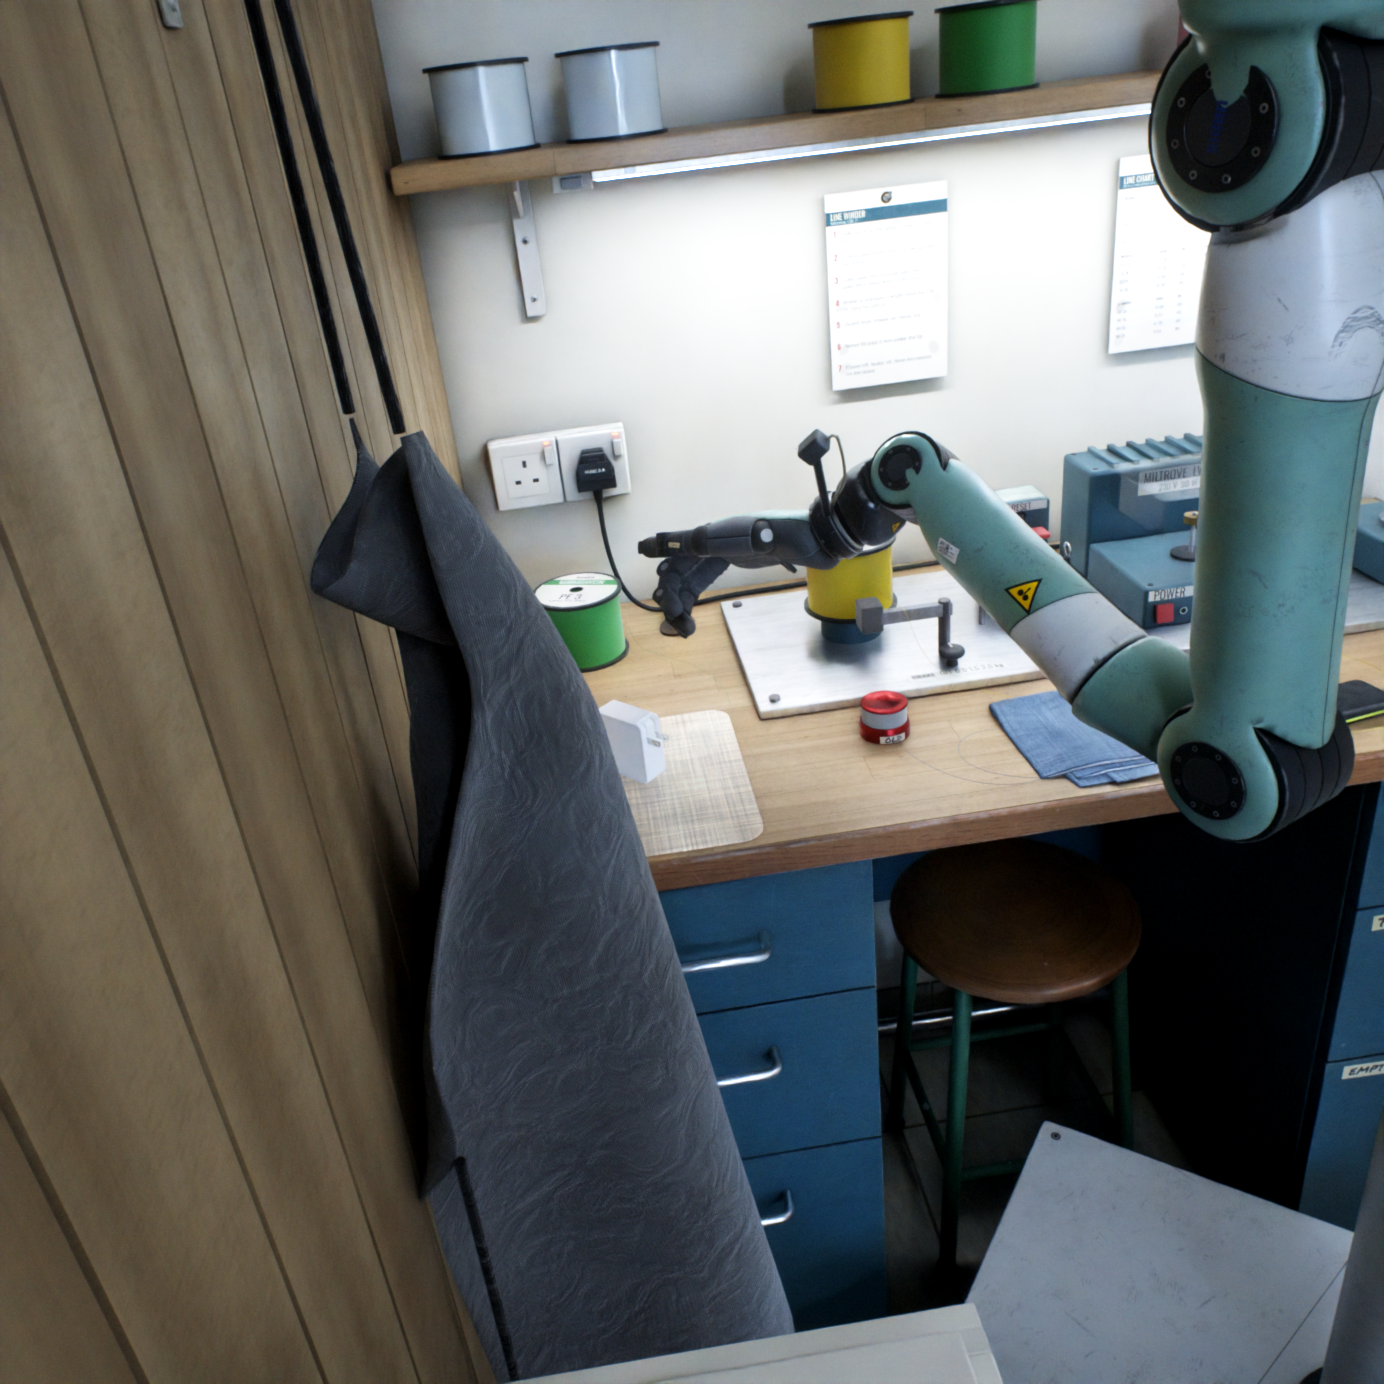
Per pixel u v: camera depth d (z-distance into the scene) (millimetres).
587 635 1391
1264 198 646
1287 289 659
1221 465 732
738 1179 883
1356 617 1297
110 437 395
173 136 510
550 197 1359
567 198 1361
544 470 1463
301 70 524
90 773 349
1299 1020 1336
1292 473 704
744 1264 894
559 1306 871
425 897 789
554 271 1395
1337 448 696
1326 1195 1394
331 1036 556
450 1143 672
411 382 1148
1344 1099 1323
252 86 667
